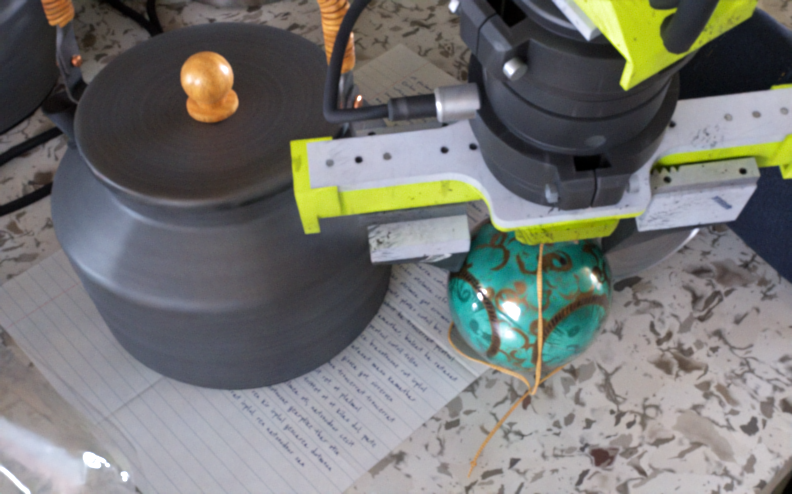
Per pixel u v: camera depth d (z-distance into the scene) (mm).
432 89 600
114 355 477
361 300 447
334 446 442
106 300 419
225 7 660
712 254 511
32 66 570
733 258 509
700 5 192
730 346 473
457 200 357
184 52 443
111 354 477
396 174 337
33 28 559
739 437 441
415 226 364
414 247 363
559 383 462
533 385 461
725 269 504
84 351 479
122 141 405
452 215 365
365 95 598
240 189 385
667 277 502
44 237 529
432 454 439
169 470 436
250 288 399
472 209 535
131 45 636
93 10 661
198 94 403
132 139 406
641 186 332
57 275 510
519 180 321
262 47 444
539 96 275
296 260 405
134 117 416
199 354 427
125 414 455
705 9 193
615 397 456
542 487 427
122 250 406
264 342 423
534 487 427
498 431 446
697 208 361
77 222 420
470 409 454
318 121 410
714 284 498
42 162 566
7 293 503
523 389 460
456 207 359
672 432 444
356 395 459
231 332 412
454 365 469
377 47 629
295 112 415
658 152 337
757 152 349
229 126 412
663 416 449
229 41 447
